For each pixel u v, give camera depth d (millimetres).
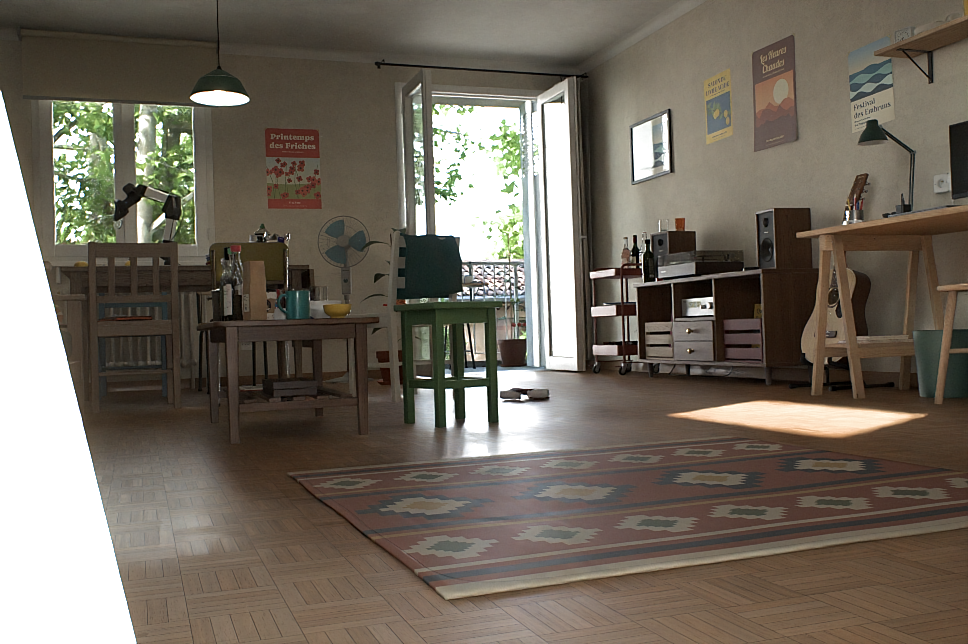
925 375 4040
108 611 72
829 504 1748
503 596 1234
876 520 1588
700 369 6411
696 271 5699
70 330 4233
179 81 6866
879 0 4813
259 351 7098
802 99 5385
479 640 1062
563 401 4493
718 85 6149
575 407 4132
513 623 1119
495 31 6965
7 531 52
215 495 2110
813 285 5208
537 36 7117
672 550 1424
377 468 2399
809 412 3563
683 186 6573
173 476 2427
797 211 5200
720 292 5540
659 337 6168
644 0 6406
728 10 6027
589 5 6469
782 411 3638
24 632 52
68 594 53
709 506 1773
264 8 6319
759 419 3368
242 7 6286
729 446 2601
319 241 7267
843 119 5079
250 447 3018
